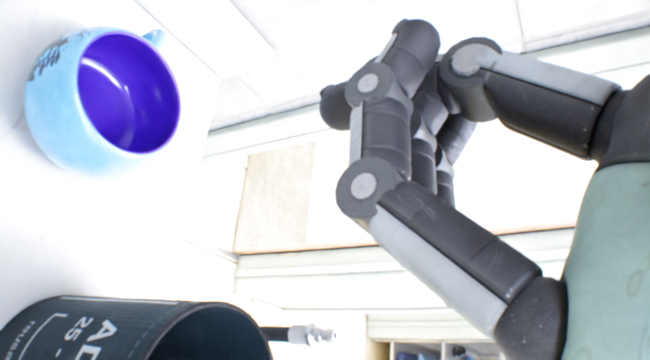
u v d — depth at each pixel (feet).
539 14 1.196
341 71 1.526
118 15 1.162
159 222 1.196
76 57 0.812
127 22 1.188
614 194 0.244
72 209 0.969
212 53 1.407
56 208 0.934
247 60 1.425
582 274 0.239
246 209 6.012
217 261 5.550
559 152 4.209
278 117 1.780
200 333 0.868
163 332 0.593
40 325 0.729
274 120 1.787
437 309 5.483
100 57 1.047
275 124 1.807
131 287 1.079
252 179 6.209
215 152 2.081
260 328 0.786
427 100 0.467
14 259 0.831
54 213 0.928
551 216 3.991
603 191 0.254
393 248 0.328
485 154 4.614
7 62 0.871
